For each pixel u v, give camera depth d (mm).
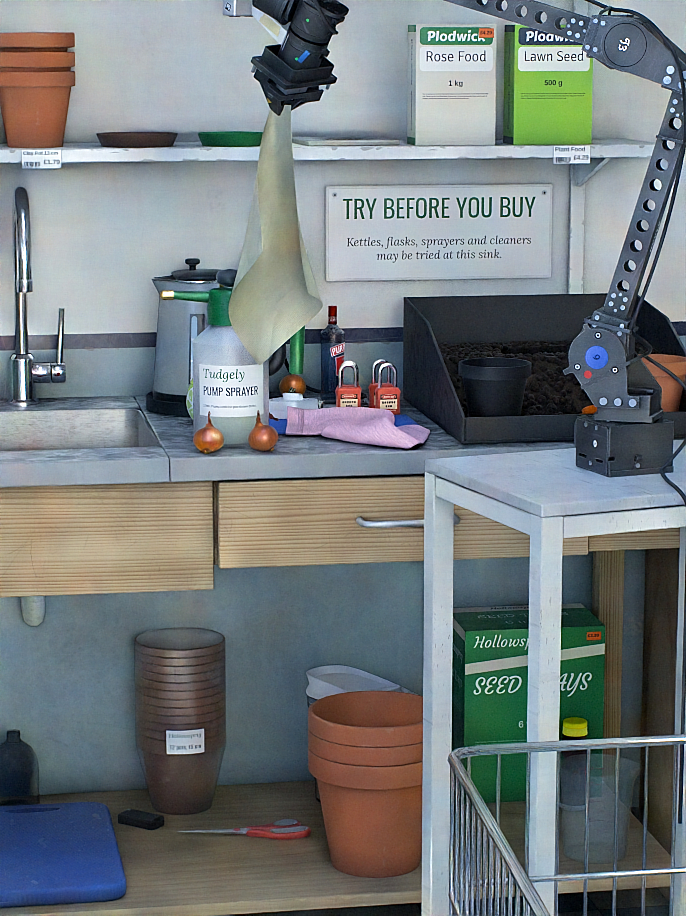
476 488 2984
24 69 3613
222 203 3897
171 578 3403
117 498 3369
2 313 3866
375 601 4064
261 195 3210
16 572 3362
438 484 3091
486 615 4004
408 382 3836
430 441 3486
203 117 3867
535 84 3745
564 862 3675
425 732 3179
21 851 3640
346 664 4075
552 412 3673
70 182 3848
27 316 3811
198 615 4014
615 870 2095
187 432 3563
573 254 4004
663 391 3566
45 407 3799
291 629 4047
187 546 3399
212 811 3915
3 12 3782
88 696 4005
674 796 2093
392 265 3958
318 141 3708
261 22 3142
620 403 2997
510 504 2900
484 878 1841
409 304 3809
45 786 4020
